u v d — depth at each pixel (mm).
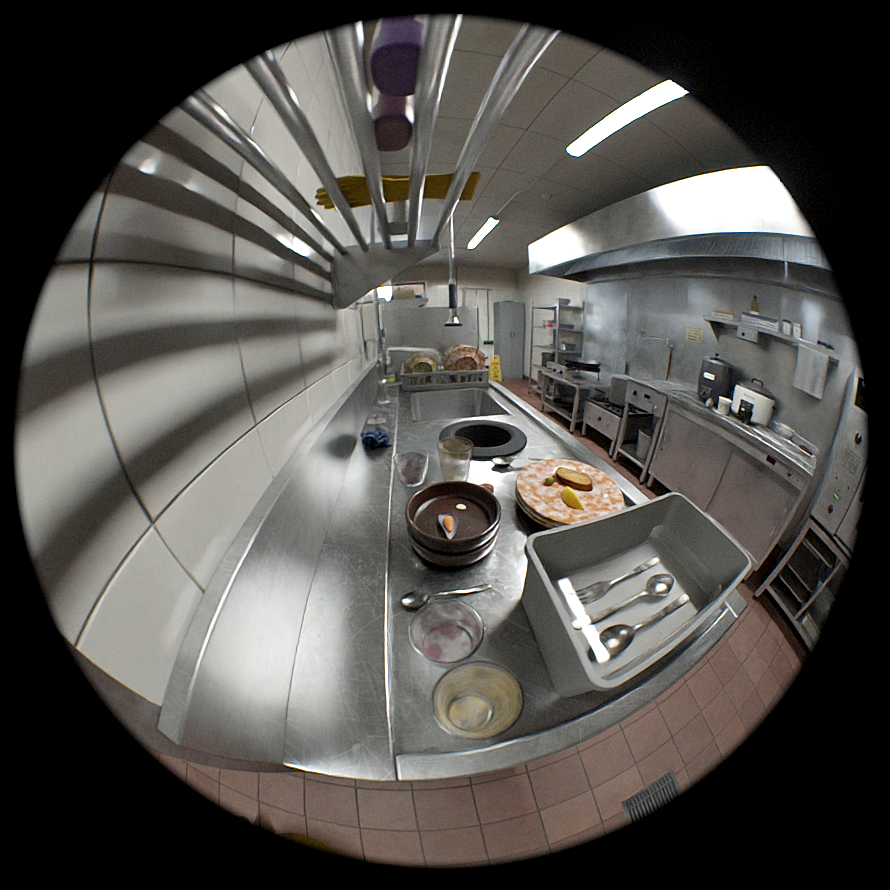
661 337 1934
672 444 1463
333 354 662
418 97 86
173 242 91
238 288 217
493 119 117
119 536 67
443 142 942
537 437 807
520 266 4732
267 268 274
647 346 2172
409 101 112
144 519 95
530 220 2281
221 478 205
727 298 988
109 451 69
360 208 905
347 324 825
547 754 102
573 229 1731
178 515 134
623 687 155
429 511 447
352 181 259
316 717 142
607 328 2788
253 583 188
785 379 613
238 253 196
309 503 375
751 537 692
